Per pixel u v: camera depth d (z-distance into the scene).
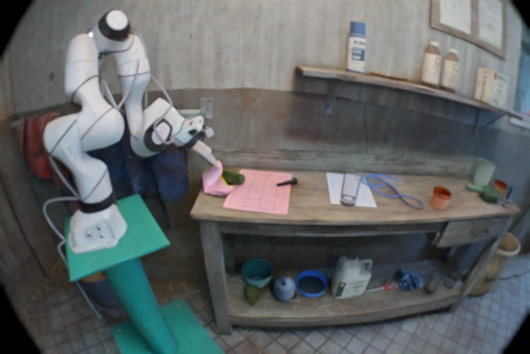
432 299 1.172
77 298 1.216
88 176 0.582
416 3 0.846
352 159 1.155
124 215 0.800
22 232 1.080
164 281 1.529
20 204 1.123
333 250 1.424
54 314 1.031
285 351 1.150
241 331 1.259
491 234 0.921
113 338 1.047
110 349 0.975
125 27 0.590
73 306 1.148
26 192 1.193
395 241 1.410
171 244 1.412
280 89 1.046
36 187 1.262
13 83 0.935
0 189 0.887
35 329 0.859
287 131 1.123
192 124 0.828
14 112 1.018
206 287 1.534
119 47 0.639
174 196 1.083
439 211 0.888
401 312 1.173
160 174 1.013
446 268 1.385
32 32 0.820
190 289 1.502
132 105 0.775
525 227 1.458
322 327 1.296
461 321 1.170
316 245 1.404
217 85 1.036
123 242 0.680
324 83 1.032
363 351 1.122
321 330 1.277
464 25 0.849
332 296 1.267
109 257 0.614
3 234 0.893
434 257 1.498
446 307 1.309
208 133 0.881
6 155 0.980
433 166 1.169
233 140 1.141
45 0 0.750
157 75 1.007
